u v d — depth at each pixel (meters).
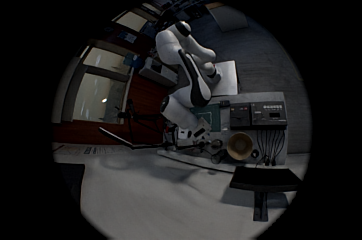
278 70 0.694
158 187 0.390
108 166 0.498
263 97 0.477
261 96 0.487
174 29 0.264
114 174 0.418
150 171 0.576
